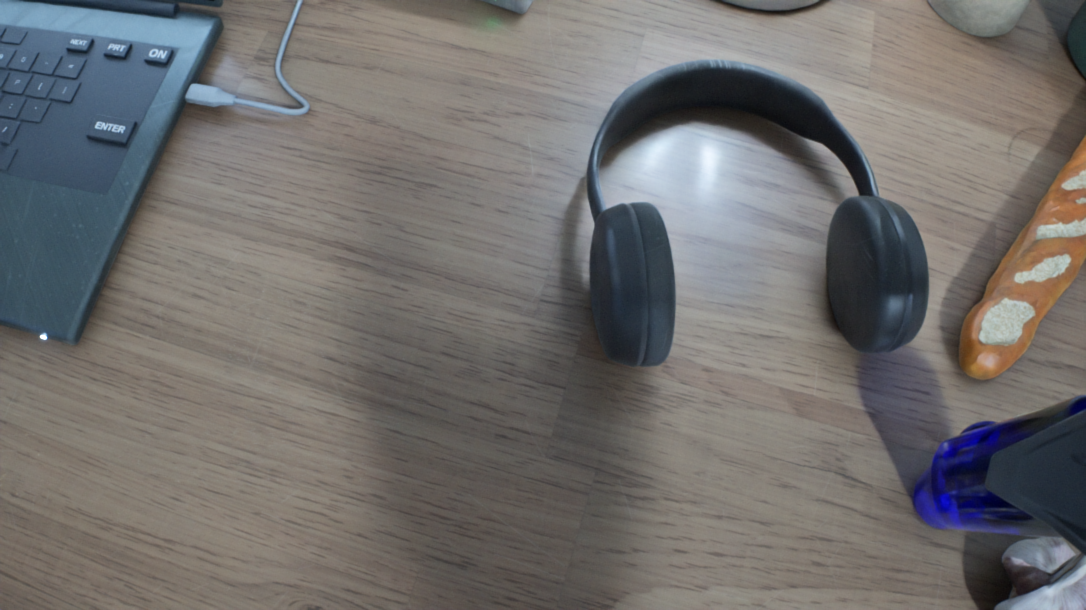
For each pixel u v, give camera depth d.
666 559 0.437
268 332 0.484
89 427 0.463
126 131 0.515
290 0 0.575
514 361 0.477
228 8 0.574
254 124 0.536
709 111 0.540
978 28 0.561
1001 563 0.432
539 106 0.540
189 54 0.541
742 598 0.429
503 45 0.559
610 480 0.453
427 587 0.432
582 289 0.493
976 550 0.435
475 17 0.568
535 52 0.557
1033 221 0.488
